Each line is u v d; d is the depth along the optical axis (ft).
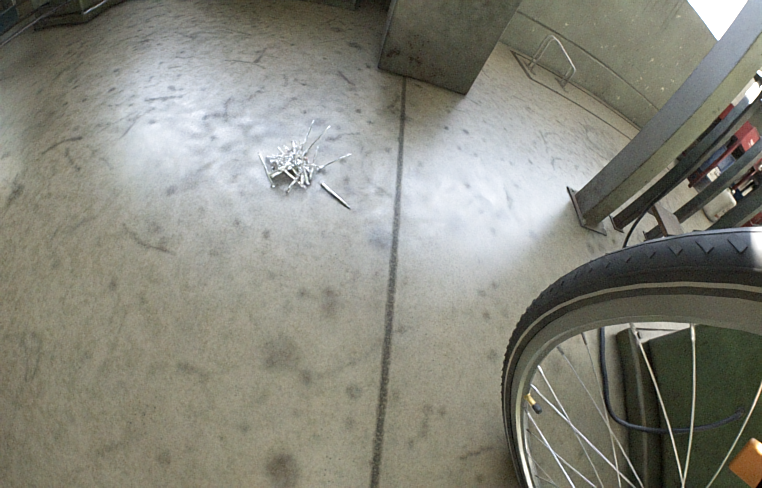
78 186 1.511
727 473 0.641
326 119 2.513
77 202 1.454
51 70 2.023
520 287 2.076
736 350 1.006
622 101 6.445
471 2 2.464
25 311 0.976
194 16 3.256
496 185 2.649
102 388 1.004
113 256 1.386
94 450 0.811
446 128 2.938
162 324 1.306
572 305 0.676
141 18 3.023
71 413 0.852
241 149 2.085
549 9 5.018
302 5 4.163
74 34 2.527
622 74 5.781
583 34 5.268
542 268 2.246
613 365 1.900
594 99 6.223
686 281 0.329
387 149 2.494
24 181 1.338
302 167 2.023
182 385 1.182
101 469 0.772
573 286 0.657
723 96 1.220
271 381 1.337
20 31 1.534
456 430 1.413
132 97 2.099
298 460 1.153
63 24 2.661
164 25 2.974
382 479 1.188
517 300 2.004
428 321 1.748
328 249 1.837
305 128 2.382
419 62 3.178
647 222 3.452
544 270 2.240
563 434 1.500
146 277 1.402
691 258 0.320
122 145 1.803
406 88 3.196
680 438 1.179
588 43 5.417
